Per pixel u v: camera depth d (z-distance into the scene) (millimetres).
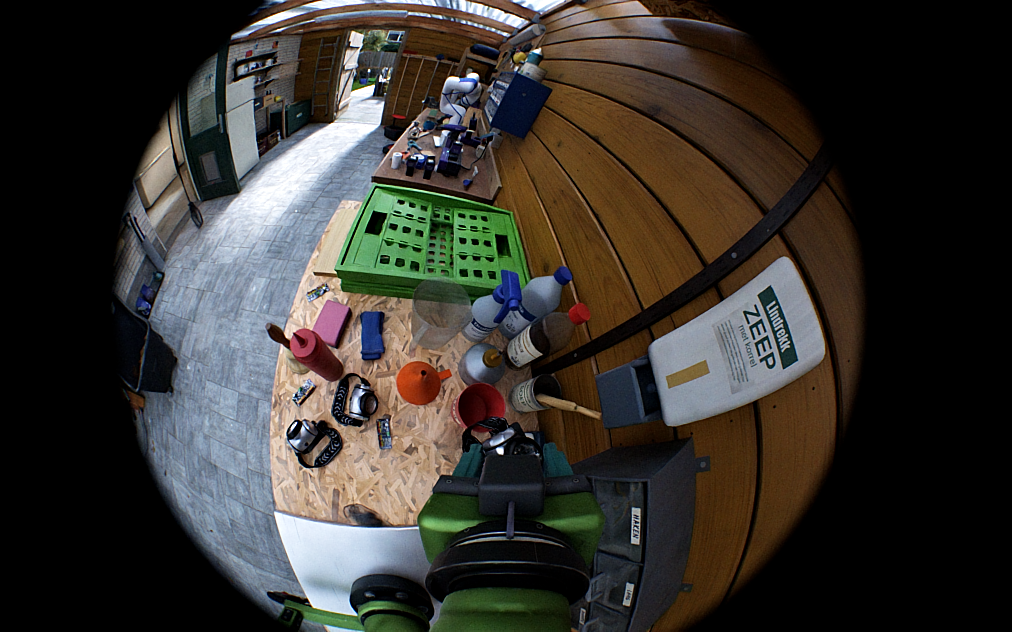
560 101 518
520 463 99
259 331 952
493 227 666
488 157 1175
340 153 2121
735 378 102
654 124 237
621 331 324
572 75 438
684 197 219
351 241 439
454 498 89
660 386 179
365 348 404
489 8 649
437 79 2363
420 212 598
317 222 1529
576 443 378
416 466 347
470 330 494
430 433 393
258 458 588
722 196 157
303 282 420
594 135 395
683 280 233
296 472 231
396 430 370
